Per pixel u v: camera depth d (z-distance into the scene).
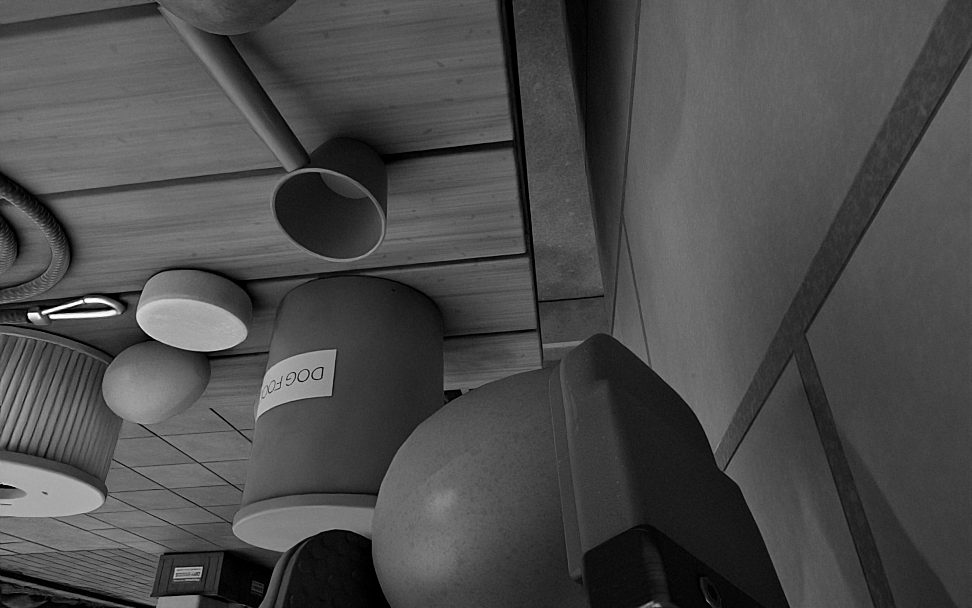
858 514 0.124
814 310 0.136
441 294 0.440
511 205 0.365
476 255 0.403
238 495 2.998
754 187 0.166
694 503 0.098
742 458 0.199
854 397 0.122
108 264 0.403
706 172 0.210
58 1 0.256
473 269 0.416
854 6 0.109
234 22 0.197
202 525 3.439
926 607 0.104
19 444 0.432
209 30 0.204
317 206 0.331
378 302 0.410
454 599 0.131
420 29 0.270
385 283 0.419
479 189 0.353
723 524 0.101
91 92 0.293
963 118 0.084
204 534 3.604
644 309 0.366
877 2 0.102
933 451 0.098
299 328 0.403
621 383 0.112
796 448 0.154
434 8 0.262
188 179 0.348
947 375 0.093
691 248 0.241
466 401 0.150
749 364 0.184
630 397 0.106
